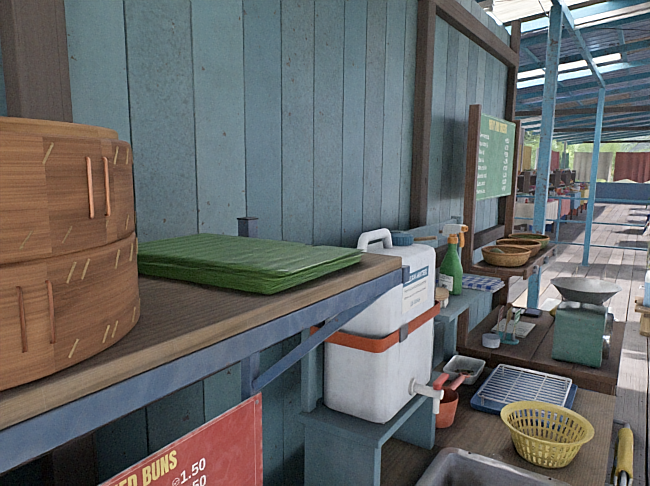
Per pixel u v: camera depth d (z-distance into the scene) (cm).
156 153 88.8
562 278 202.4
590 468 127.3
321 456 111.2
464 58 224.1
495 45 247.8
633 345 430.8
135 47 83.2
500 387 172.5
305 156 127.6
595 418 152.7
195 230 98.4
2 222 26.0
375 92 156.1
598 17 413.6
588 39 544.2
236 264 52.5
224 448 82.9
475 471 129.9
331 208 140.7
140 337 35.6
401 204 181.3
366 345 101.4
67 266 29.4
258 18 107.7
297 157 124.7
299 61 121.5
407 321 111.3
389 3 158.1
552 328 231.2
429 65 179.4
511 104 292.3
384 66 159.5
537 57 604.4
